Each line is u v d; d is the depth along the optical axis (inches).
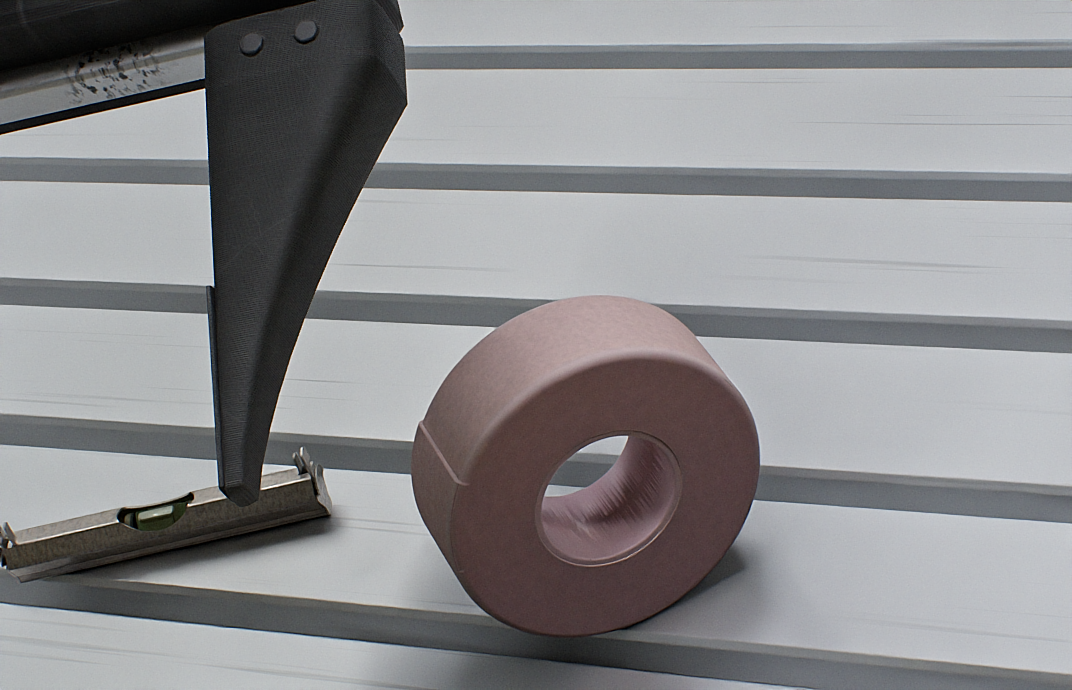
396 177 31.95
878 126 29.77
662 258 29.20
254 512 27.58
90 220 32.84
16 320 31.79
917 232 28.31
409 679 25.75
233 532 27.87
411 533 27.20
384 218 31.16
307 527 27.72
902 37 30.82
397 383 28.96
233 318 20.81
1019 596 24.32
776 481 26.46
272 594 27.14
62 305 32.32
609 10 32.90
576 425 24.12
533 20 33.22
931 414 26.31
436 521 24.47
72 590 28.30
